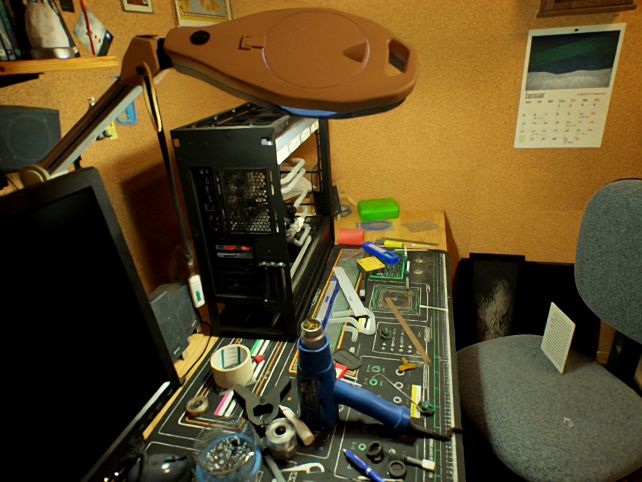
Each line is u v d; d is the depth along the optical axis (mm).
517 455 1041
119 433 557
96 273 532
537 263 1775
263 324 1089
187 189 913
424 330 1054
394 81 555
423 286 1243
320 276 1290
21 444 437
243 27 595
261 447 773
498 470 1472
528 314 1861
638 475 1050
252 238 945
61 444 479
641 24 1374
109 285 551
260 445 777
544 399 1173
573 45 1440
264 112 1186
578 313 1777
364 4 1544
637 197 1097
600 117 1509
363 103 551
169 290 1036
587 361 1290
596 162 1580
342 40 584
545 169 1634
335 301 1200
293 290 1042
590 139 1546
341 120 1746
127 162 1129
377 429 792
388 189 1824
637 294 1141
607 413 1111
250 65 565
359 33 591
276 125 832
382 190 1832
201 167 895
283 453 737
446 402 840
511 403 1161
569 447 1023
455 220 1809
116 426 553
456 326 1956
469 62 1541
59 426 477
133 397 582
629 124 1501
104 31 1028
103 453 532
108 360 545
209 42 583
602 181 1602
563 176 1628
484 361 1314
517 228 1758
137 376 591
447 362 944
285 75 558
